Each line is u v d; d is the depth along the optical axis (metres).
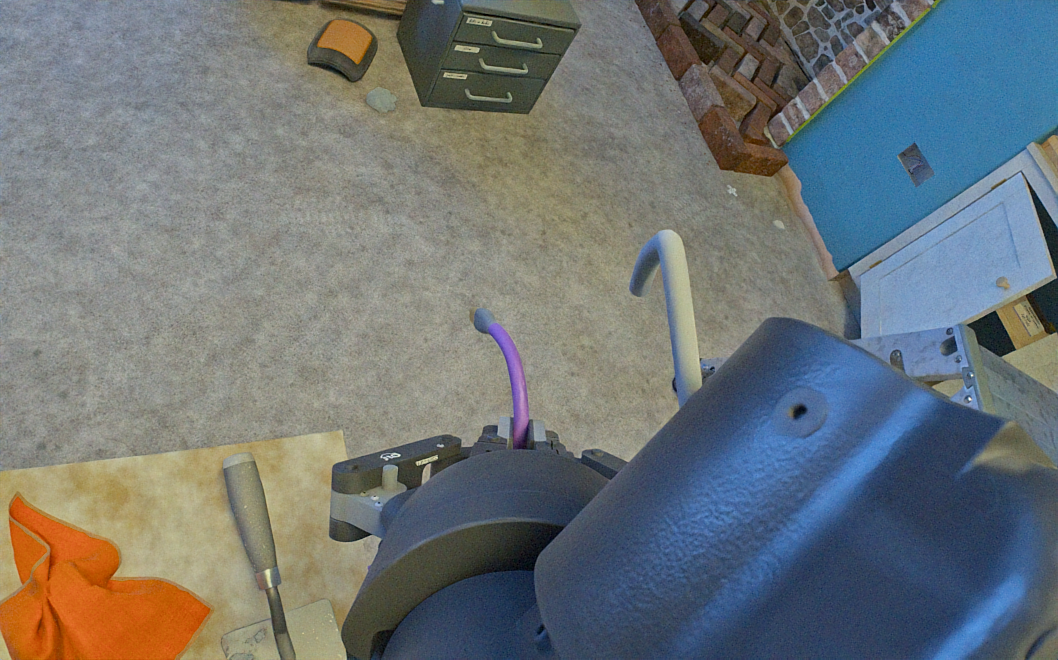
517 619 0.098
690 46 2.430
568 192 1.856
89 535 0.487
